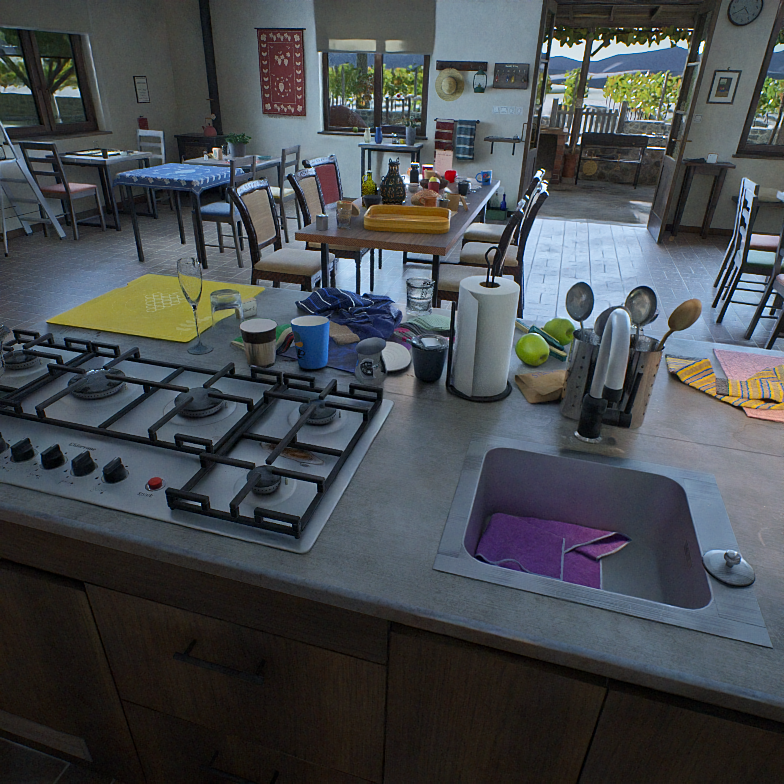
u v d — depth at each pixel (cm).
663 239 649.2
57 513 91.0
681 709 73.4
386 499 96.2
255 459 104.1
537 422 119.1
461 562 83.9
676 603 92.0
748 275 534.7
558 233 660.9
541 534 108.9
